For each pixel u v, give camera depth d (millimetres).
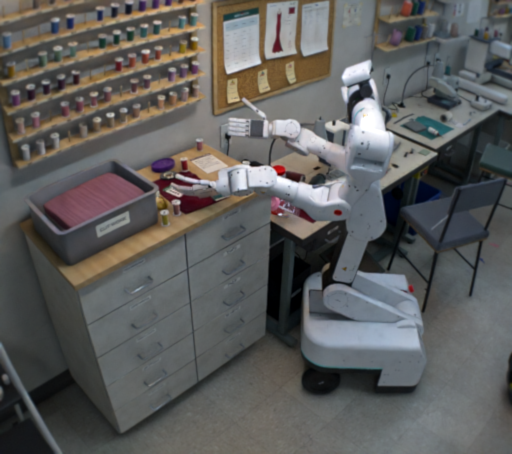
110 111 1939
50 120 1711
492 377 2490
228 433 2254
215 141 2436
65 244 1581
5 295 1943
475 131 3696
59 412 2290
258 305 2443
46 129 1691
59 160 1871
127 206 1698
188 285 2012
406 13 2937
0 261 1861
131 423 2137
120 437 2207
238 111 2453
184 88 2087
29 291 2029
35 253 1848
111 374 1899
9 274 1918
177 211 1866
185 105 2105
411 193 3233
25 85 1623
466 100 3604
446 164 4351
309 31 2520
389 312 2280
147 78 1906
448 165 4338
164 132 2188
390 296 2429
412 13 2995
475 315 2868
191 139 2320
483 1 3901
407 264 3243
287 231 2226
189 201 1949
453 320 2839
